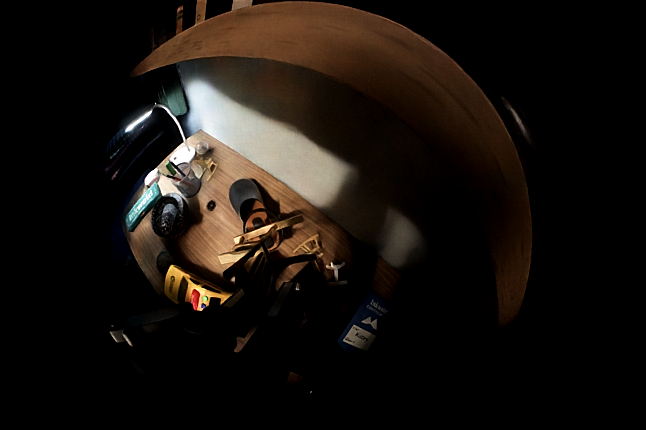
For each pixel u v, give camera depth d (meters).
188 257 0.348
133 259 0.556
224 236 0.395
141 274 0.675
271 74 0.183
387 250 0.454
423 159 0.178
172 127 0.708
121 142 0.364
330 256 0.452
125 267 0.475
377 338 0.376
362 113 0.184
